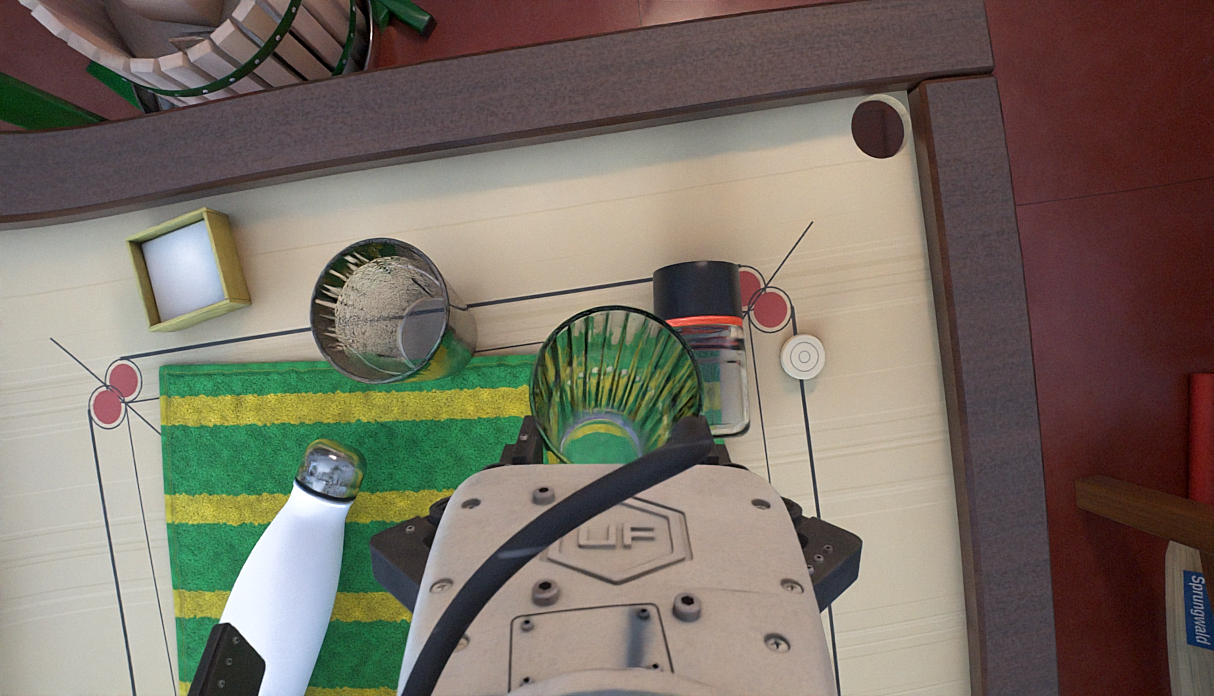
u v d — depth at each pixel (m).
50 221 0.478
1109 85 1.136
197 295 0.471
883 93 0.485
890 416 0.490
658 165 0.486
